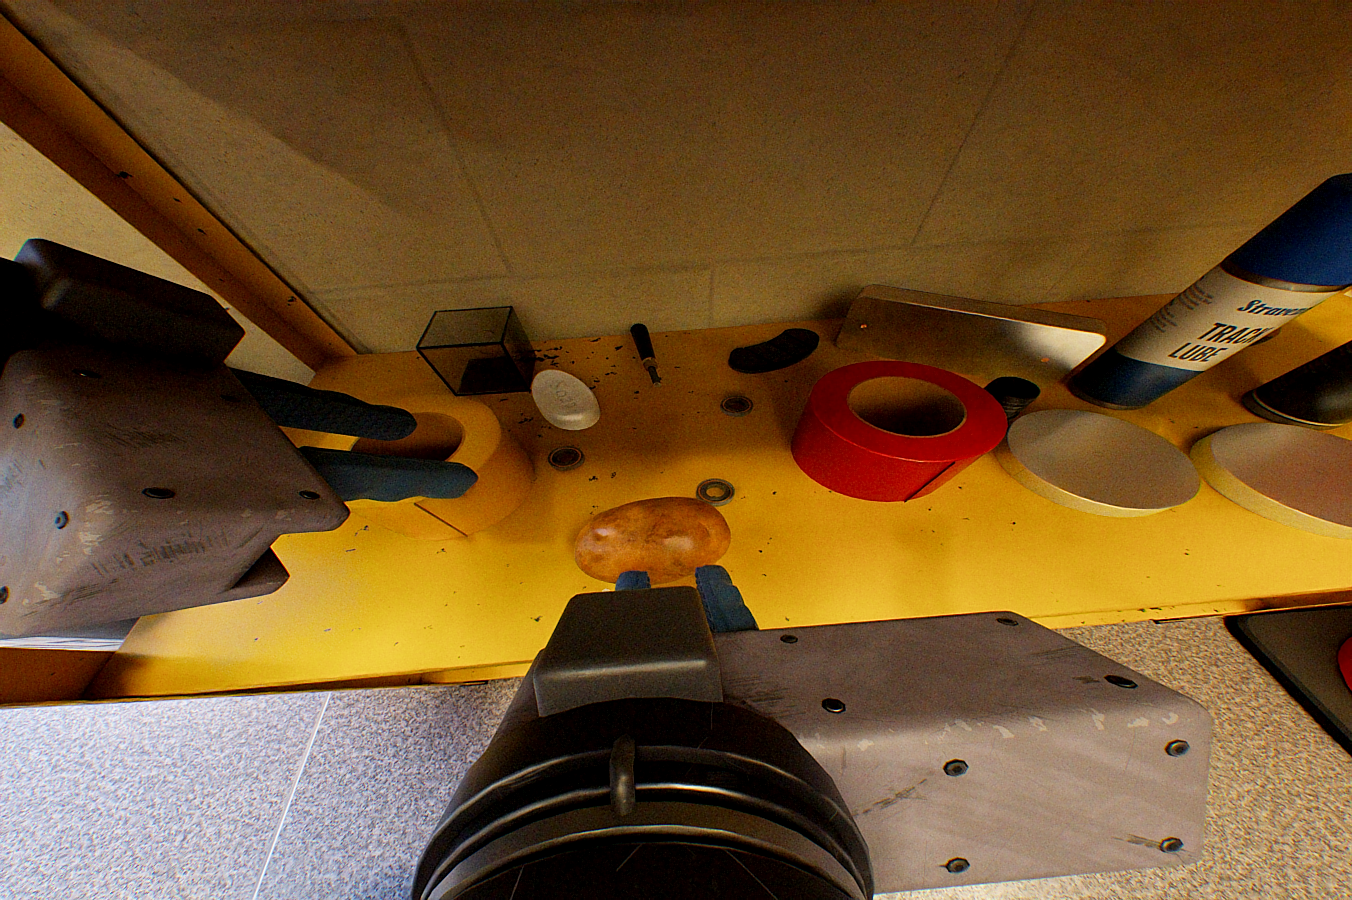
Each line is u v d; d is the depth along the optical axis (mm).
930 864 74
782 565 293
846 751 71
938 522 311
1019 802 73
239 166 318
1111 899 501
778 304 483
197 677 259
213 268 374
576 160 333
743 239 406
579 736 62
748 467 353
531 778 59
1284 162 381
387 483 164
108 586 83
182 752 640
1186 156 369
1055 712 74
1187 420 368
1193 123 345
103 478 79
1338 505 288
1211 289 290
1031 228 420
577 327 489
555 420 374
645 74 289
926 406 327
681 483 345
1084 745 72
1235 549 287
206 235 357
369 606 285
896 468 275
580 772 58
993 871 75
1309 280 256
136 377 109
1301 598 562
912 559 292
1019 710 75
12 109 262
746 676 90
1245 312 283
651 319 487
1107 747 72
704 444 373
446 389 440
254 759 630
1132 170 376
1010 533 302
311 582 299
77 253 112
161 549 83
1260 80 321
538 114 304
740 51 282
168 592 93
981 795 73
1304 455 318
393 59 272
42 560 76
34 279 101
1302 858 517
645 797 55
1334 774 568
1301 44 303
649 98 301
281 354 489
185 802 599
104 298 105
